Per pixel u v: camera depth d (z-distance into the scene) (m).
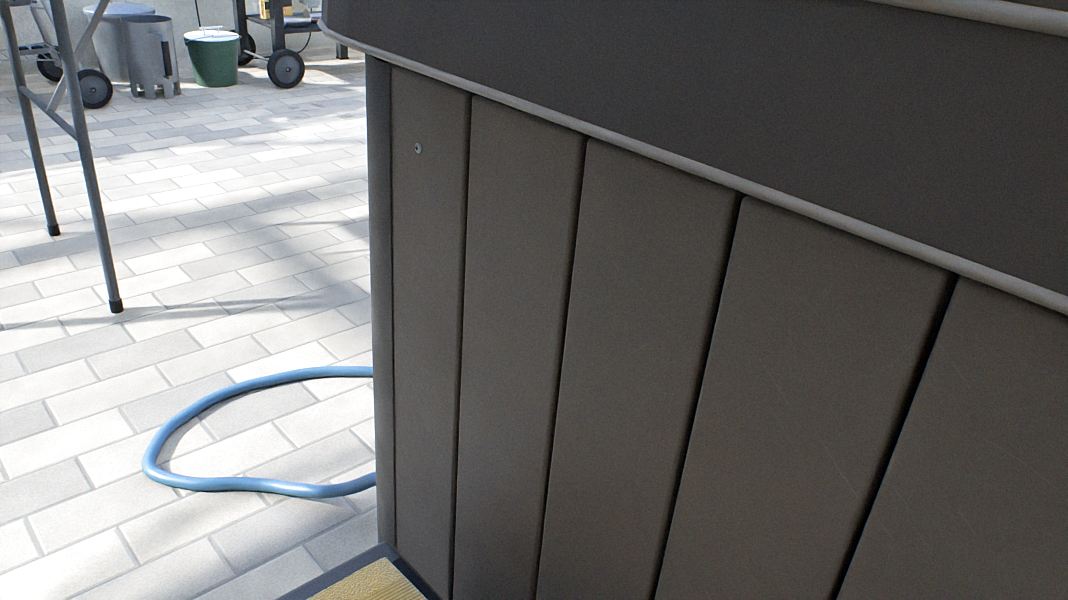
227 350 1.599
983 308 0.307
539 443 0.558
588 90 0.392
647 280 0.437
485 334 0.570
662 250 0.423
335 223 2.201
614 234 0.446
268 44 4.016
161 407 1.419
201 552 1.133
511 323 0.543
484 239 0.539
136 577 1.083
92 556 1.108
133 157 2.541
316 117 3.089
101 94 2.967
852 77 0.293
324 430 1.400
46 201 1.948
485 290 0.555
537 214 0.491
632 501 0.500
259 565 1.121
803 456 0.392
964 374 0.320
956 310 0.316
